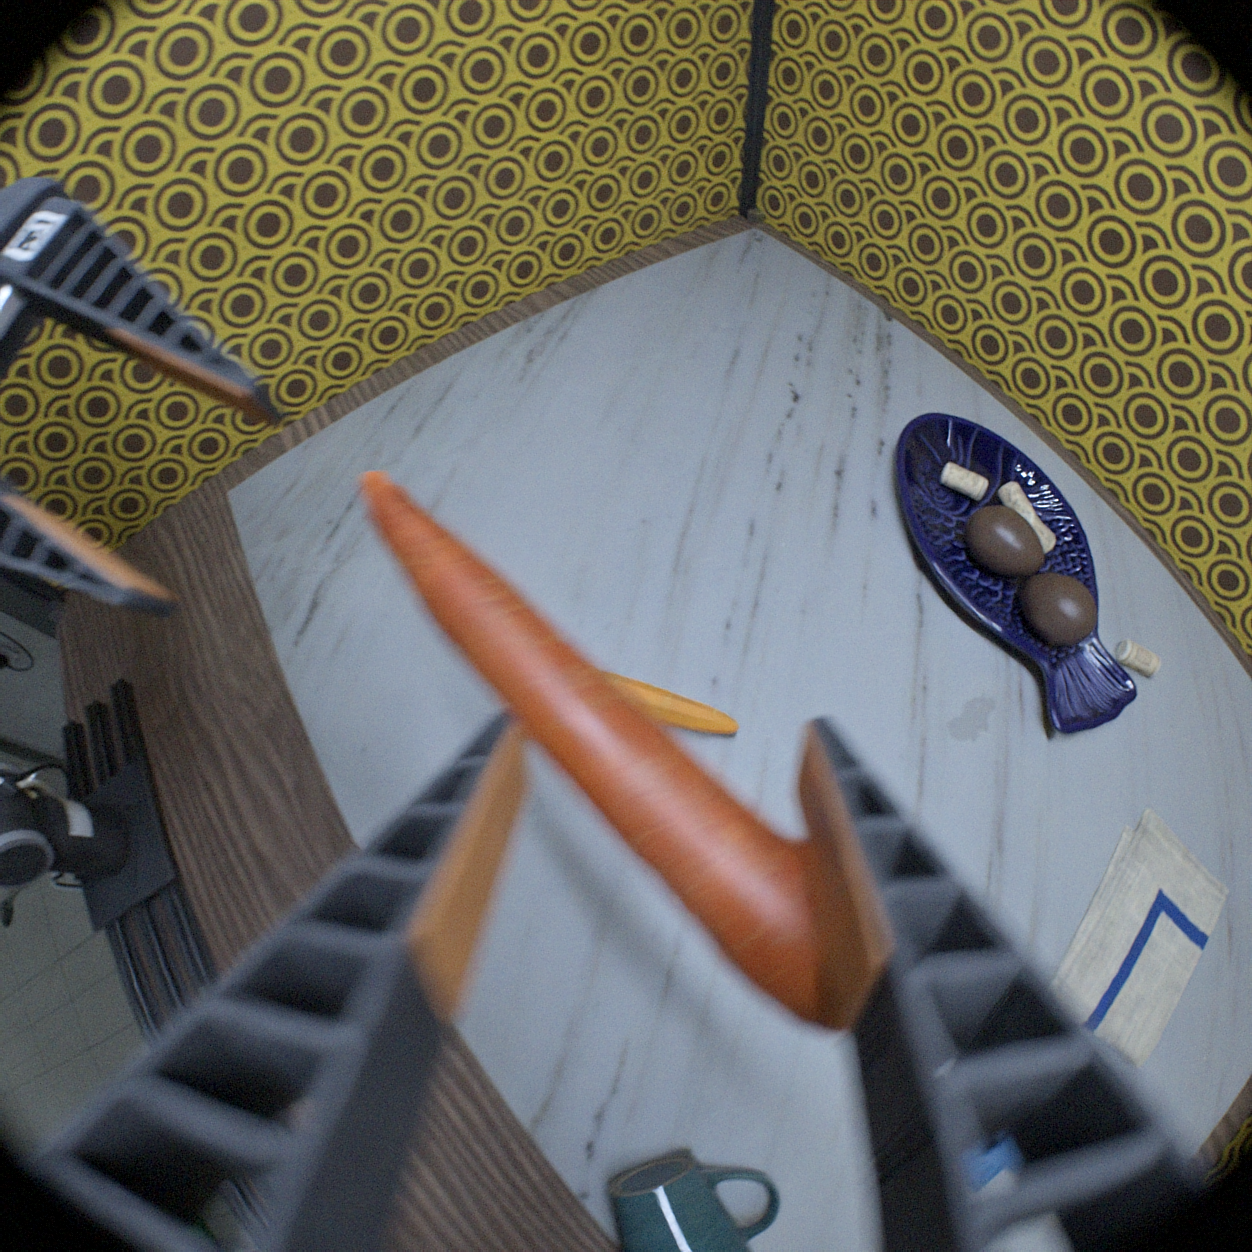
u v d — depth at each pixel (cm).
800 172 62.4
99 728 45.1
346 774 44.5
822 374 59.7
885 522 51.4
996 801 40.5
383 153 43.6
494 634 11.3
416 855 8.6
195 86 28.1
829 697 45.0
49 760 96.2
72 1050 101.0
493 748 10.0
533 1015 36.5
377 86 37.6
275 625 50.7
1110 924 34.8
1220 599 44.2
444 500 55.2
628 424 57.7
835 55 45.6
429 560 12.3
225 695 48.1
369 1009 5.1
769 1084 33.5
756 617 48.2
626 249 70.6
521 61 42.4
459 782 9.7
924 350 61.2
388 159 44.4
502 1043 35.7
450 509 54.6
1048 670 41.3
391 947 5.9
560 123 50.6
